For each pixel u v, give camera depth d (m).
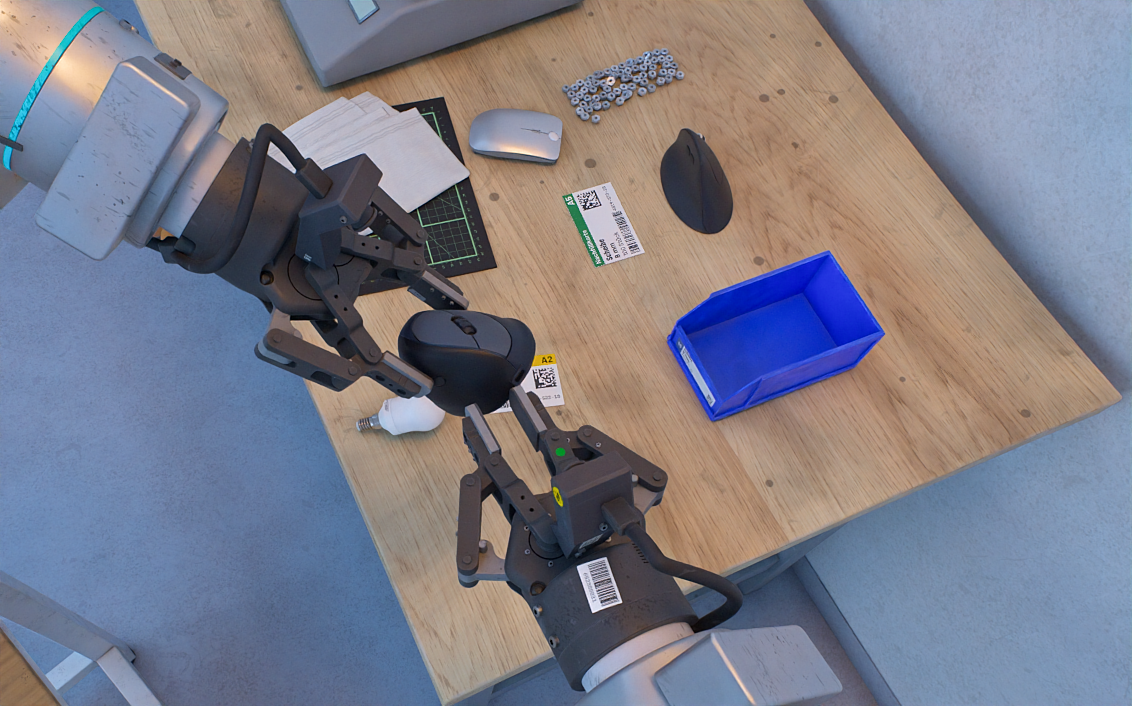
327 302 0.547
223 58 1.121
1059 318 1.051
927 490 1.364
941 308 1.019
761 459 0.943
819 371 0.953
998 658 1.376
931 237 1.054
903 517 1.442
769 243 1.046
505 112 1.079
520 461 0.933
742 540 0.909
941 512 1.356
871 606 1.629
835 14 1.187
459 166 1.064
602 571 0.464
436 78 1.123
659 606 0.457
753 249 1.042
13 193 0.580
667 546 0.903
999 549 1.279
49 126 0.475
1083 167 0.963
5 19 0.460
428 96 1.112
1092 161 0.953
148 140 0.466
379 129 1.076
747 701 0.390
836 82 1.137
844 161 1.093
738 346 0.989
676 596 0.468
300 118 1.092
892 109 1.155
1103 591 1.151
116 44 0.485
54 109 0.472
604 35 1.157
